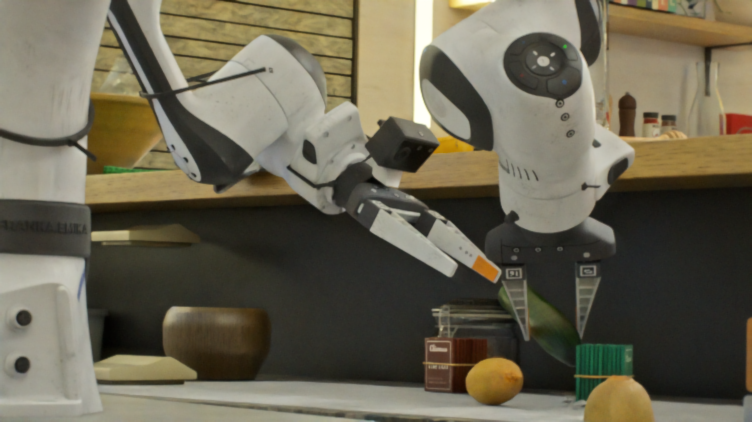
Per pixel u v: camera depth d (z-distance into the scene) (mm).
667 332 2383
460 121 1883
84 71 1437
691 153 2169
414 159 2267
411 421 1754
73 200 1436
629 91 5444
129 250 3168
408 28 4933
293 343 2872
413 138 2236
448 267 2158
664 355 2384
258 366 2627
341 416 1820
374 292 2754
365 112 4838
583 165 1881
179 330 2596
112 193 2937
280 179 2664
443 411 1849
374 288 2754
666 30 5340
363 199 2216
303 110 2284
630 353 1938
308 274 2855
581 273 2011
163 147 4417
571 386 2488
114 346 3185
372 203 2205
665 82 5539
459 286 2636
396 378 2715
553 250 1981
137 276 3149
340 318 2802
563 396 2277
